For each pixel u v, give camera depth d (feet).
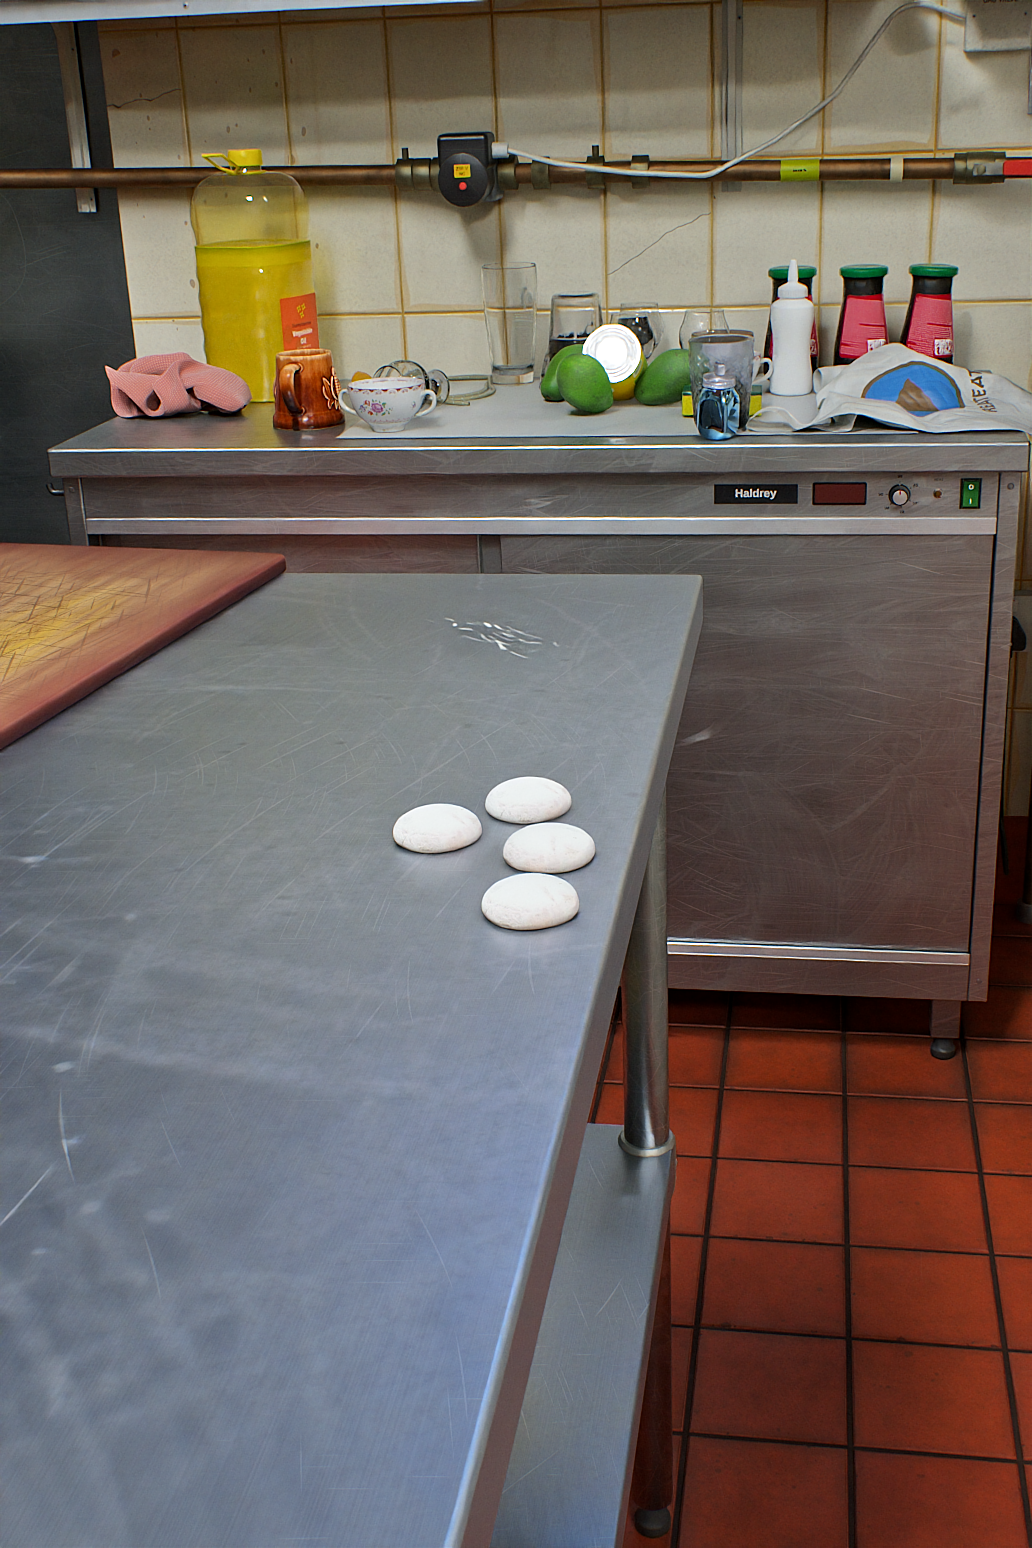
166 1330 1.753
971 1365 5.950
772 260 8.204
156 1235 1.901
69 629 3.980
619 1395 3.901
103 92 8.411
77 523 7.386
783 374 7.638
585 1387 3.929
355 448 7.001
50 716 3.513
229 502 7.257
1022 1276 6.377
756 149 7.870
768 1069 7.777
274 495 7.215
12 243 8.756
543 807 2.924
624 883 2.706
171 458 7.137
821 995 8.387
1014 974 8.506
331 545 7.344
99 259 8.714
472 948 2.508
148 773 3.215
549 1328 4.121
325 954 2.508
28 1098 2.175
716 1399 5.844
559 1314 4.166
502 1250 1.853
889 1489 5.443
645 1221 4.494
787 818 7.392
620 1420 3.828
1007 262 8.043
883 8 7.737
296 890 2.715
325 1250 1.865
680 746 7.349
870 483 6.810
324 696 3.588
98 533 7.387
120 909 2.675
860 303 7.723
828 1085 7.636
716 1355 6.045
